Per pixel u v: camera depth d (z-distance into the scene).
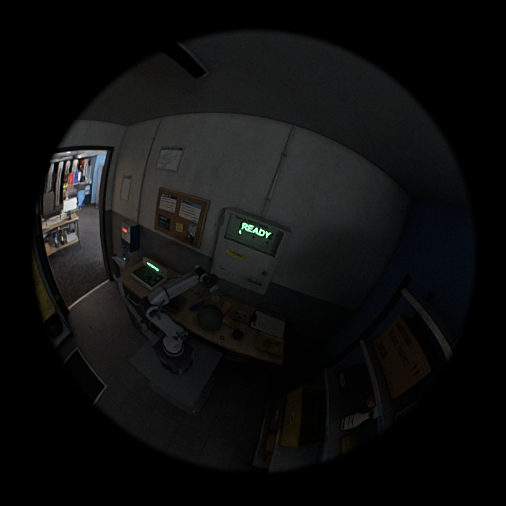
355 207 0.891
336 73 0.166
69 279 1.013
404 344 0.301
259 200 1.020
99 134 0.559
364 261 1.003
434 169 0.232
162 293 0.417
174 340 0.575
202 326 0.922
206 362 0.781
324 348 1.352
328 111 0.456
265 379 1.377
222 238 0.980
